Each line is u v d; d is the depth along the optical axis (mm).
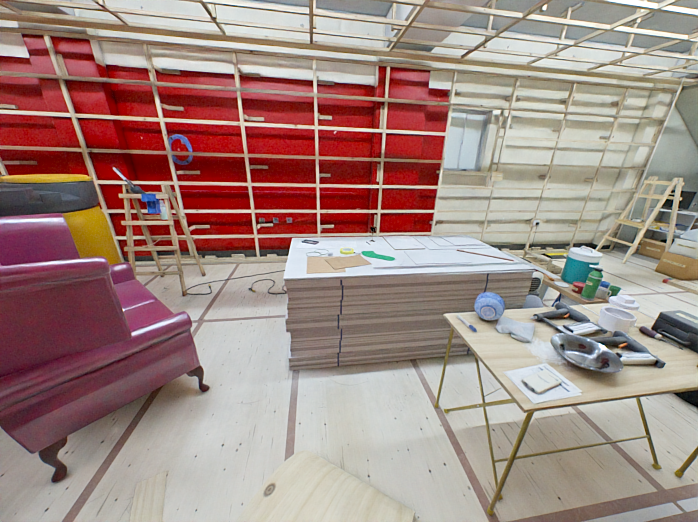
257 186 3725
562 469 1364
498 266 1956
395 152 3700
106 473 1285
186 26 2857
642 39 3449
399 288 1835
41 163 3237
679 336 1244
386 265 1907
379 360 2041
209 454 1380
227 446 1421
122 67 3015
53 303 1083
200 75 3153
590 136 4218
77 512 1143
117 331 1260
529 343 1219
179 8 2794
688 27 3123
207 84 3196
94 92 2947
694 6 2719
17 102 2989
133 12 2395
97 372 1273
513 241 4753
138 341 1327
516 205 4484
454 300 1942
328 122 3557
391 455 1403
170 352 1507
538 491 1269
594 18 2998
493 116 3865
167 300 2810
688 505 1234
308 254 2073
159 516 1137
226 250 4003
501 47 3407
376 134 3572
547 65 3379
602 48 2803
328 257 2014
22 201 1957
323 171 3787
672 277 3834
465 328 1314
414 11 2377
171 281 3229
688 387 1002
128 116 3033
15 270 964
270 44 2950
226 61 3140
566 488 1285
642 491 1283
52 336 1110
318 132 3585
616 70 3745
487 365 1079
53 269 1019
